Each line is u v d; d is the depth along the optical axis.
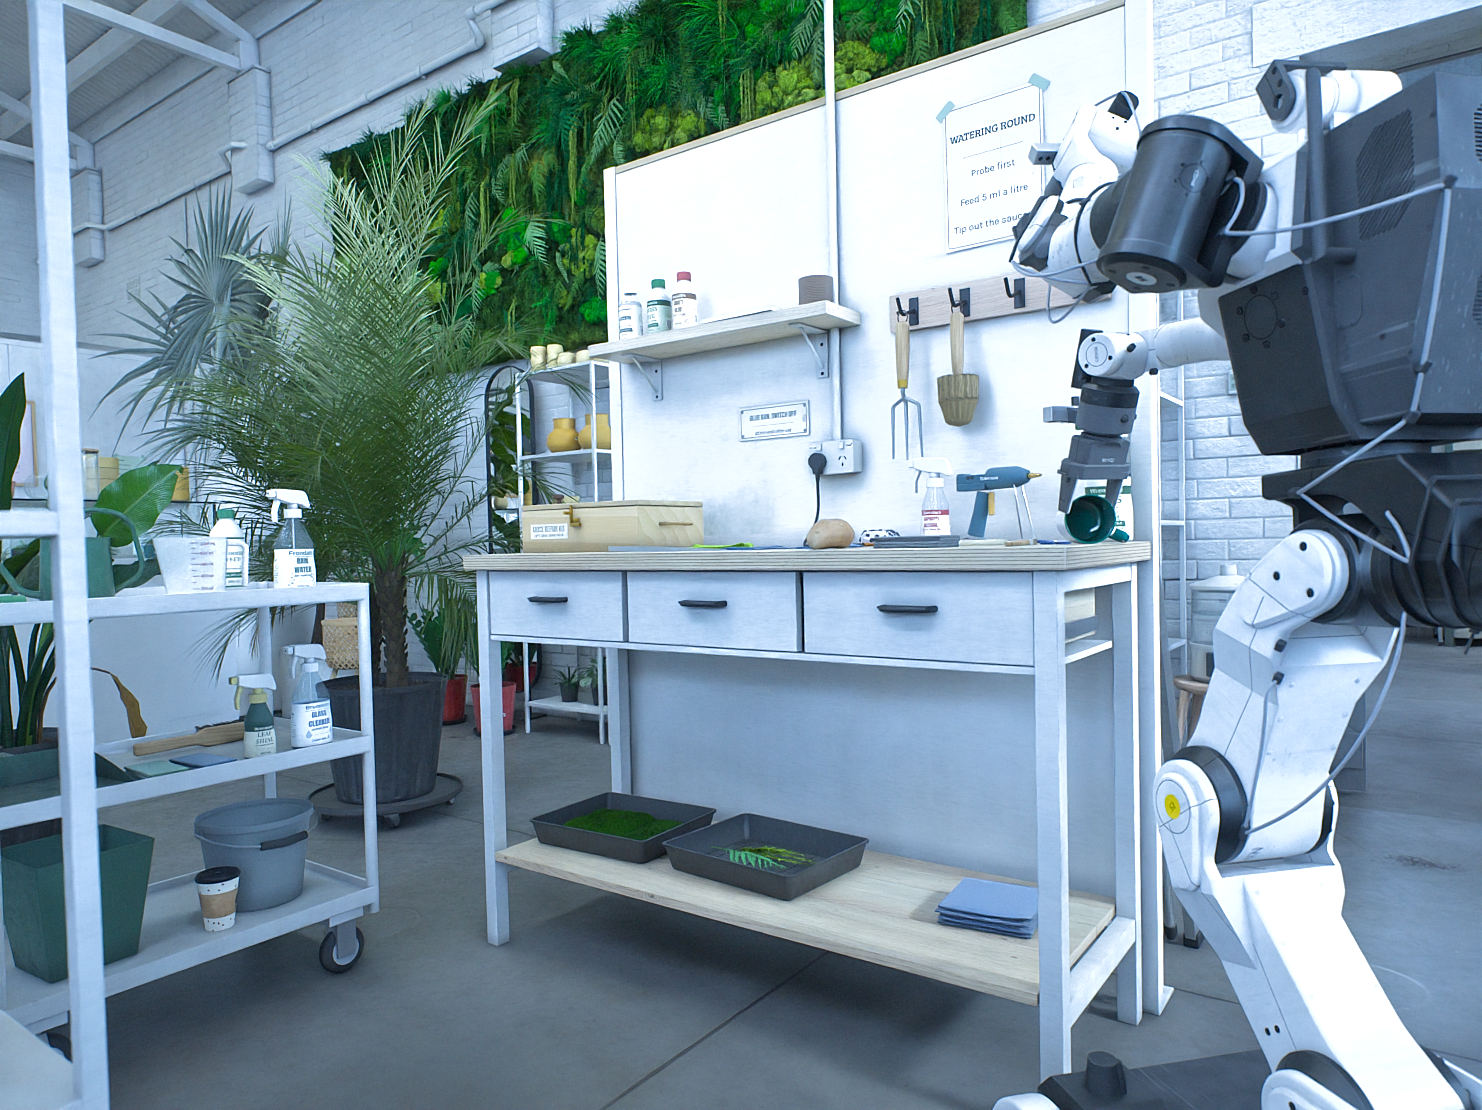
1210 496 3.231
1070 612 1.651
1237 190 0.964
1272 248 0.969
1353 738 3.284
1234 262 0.989
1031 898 1.750
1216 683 1.183
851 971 2.045
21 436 6.645
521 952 2.179
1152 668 1.808
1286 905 1.131
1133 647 1.776
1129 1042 1.736
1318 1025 1.043
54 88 0.644
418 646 5.843
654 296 2.376
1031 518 1.938
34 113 0.644
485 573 2.193
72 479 0.652
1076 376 1.579
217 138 7.053
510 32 5.006
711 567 1.783
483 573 2.197
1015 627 1.472
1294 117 1.035
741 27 4.153
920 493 2.079
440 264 5.373
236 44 6.592
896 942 1.664
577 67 4.722
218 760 1.910
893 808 2.145
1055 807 1.440
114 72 7.610
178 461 7.477
